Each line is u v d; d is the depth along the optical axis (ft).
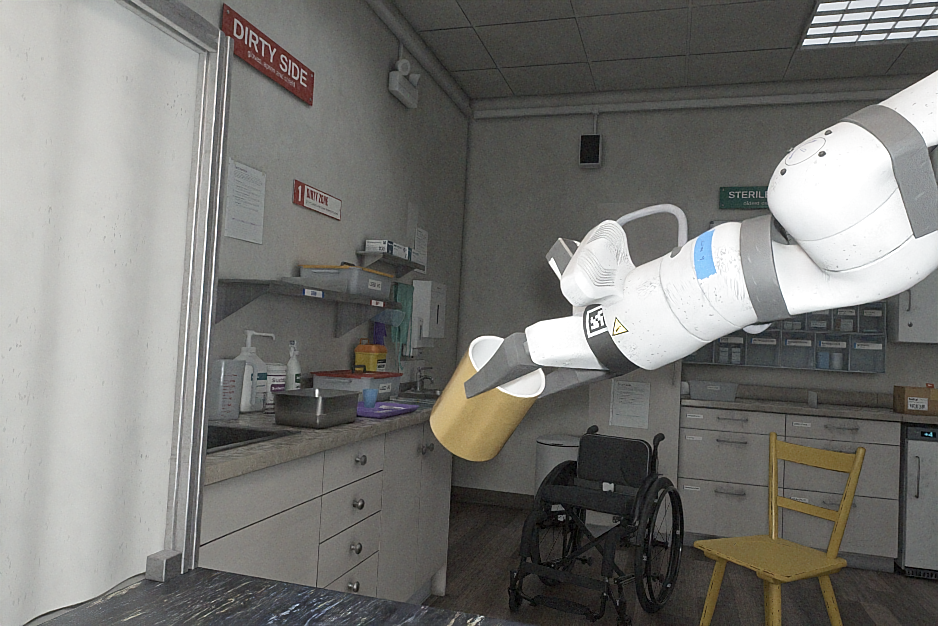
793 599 10.915
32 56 2.792
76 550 3.110
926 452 12.291
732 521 13.177
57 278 2.981
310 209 9.754
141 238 3.427
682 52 13.636
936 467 12.233
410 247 13.490
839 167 1.180
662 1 11.677
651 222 13.639
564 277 1.553
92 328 3.150
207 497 4.892
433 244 14.765
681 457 13.515
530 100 16.488
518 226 16.395
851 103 14.435
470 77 15.506
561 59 14.270
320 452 6.461
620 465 10.621
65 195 3.004
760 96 14.848
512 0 11.907
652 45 13.391
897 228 1.198
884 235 1.204
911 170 1.150
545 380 2.100
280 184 8.994
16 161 2.734
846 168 1.174
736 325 1.467
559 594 10.608
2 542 2.738
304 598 3.312
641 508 9.966
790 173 1.251
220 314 7.460
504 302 16.388
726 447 13.284
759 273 1.356
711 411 13.402
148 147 3.449
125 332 3.333
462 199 16.640
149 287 3.512
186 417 3.593
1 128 2.664
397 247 11.703
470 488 16.355
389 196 12.414
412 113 13.331
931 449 12.271
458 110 16.084
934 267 1.242
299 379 8.772
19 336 2.781
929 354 13.757
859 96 14.280
